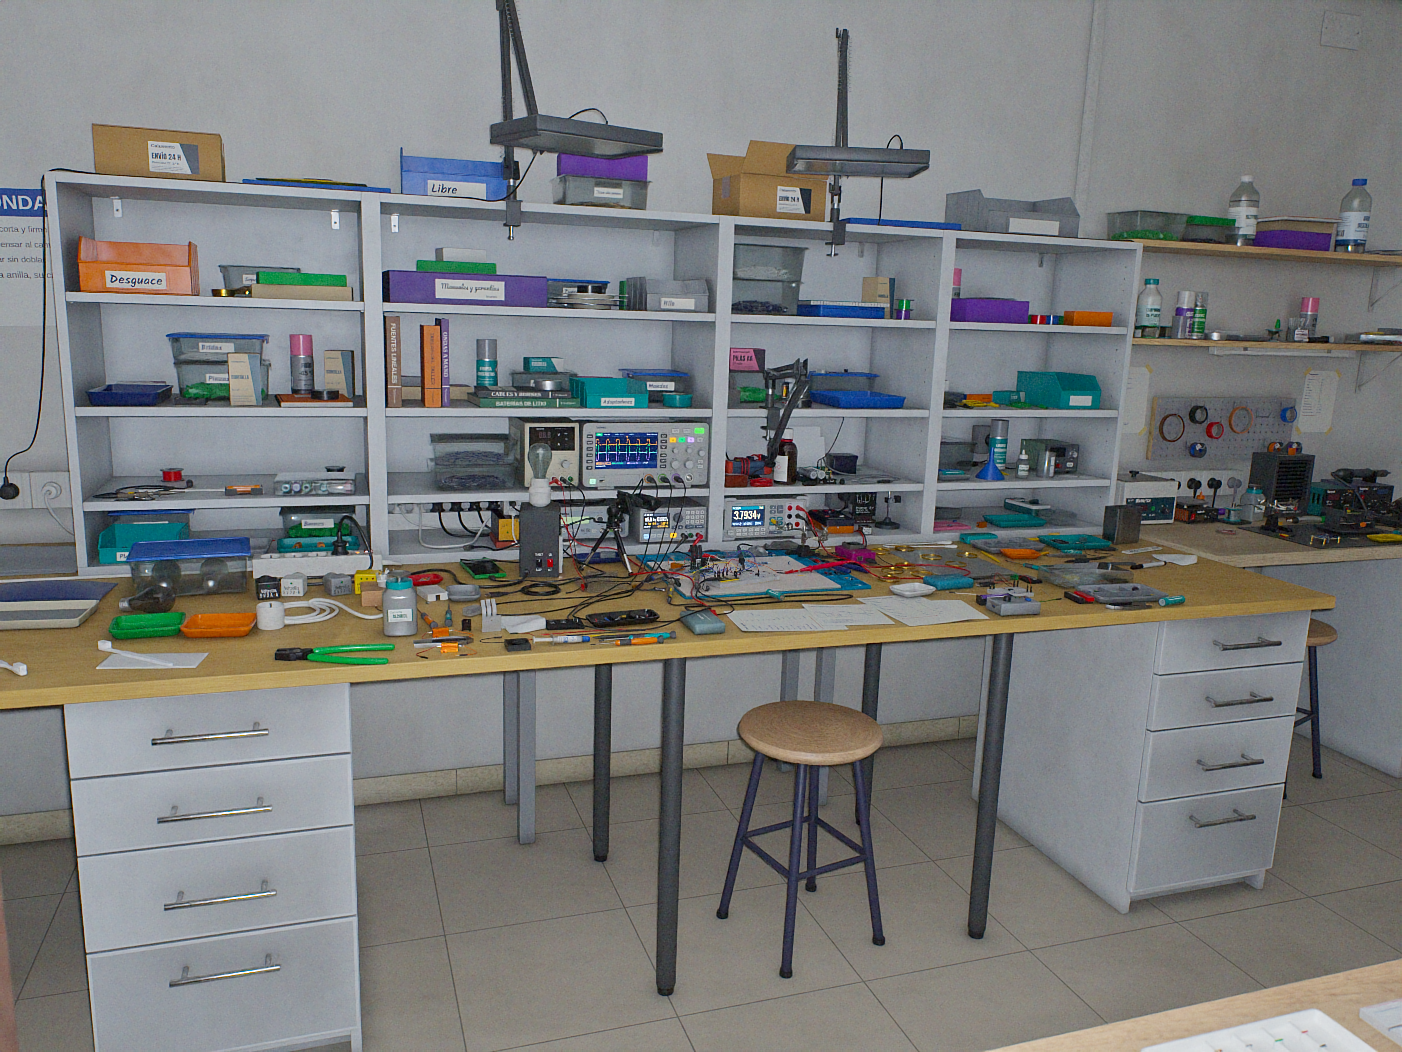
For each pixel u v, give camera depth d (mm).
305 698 1764
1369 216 3377
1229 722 2457
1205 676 2397
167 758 1713
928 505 2850
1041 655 2739
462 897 2461
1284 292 3567
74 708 1653
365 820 2808
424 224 2632
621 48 2723
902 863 2683
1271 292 3549
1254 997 963
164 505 2251
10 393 2442
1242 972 2277
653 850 2704
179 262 2383
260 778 1766
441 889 2491
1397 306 3740
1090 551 2824
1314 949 2371
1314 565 3554
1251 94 3367
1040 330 2857
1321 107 3465
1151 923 2452
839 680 3310
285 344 2585
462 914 2392
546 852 2676
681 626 2030
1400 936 2434
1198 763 2438
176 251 2377
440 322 2419
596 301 2505
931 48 2993
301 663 1753
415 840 2713
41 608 1986
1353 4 3424
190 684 1671
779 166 2623
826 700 2917
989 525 3017
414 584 2244
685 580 2345
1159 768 2408
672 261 2851
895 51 2960
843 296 3030
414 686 2881
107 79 2381
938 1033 2050
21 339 2427
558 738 3046
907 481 2865
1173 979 2245
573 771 3072
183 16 2404
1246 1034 903
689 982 2179
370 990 2119
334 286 2298
